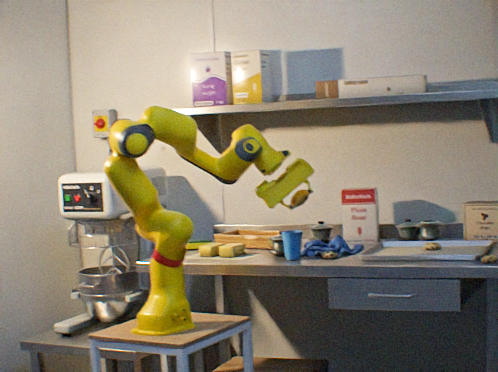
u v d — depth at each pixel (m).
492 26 3.457
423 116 3.601
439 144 3.582
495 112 3.476
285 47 3.823
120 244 3.943
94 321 3.862
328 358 3.845
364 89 3.450
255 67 3.618
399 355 3.713
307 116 3.806
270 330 3.949
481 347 3.566
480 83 3.483
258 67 3.612
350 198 3.536
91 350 2.990
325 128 3.777
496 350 2.890
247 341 3.145
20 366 3.880
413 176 3.636
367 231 3.527
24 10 3.976
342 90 3.482
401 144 3.647
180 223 2.947
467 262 2.953
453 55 3.531
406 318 3.690
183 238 2.958
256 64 3.615
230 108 3.617
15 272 3.881
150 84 4.106
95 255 4.300
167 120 2.929
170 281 3.013
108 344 2.952
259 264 3.192
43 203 4.078
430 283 2.943
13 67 3.904
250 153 3.053
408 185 3.647
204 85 3.754
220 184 3.993
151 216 3.036
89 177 3.623
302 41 3.790
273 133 3.875
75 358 4.252
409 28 3.596
